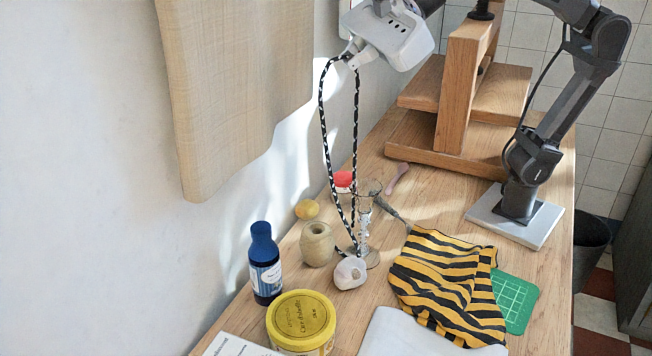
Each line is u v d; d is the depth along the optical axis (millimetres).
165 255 663
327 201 1073
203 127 570
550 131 884
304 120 989
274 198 942
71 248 510
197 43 520
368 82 1320
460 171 1142
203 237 741
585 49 838
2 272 442
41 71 433
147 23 537
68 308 524
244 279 901
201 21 516
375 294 836
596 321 1862
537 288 838
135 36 525
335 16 1013
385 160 1222
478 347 735
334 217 1024
